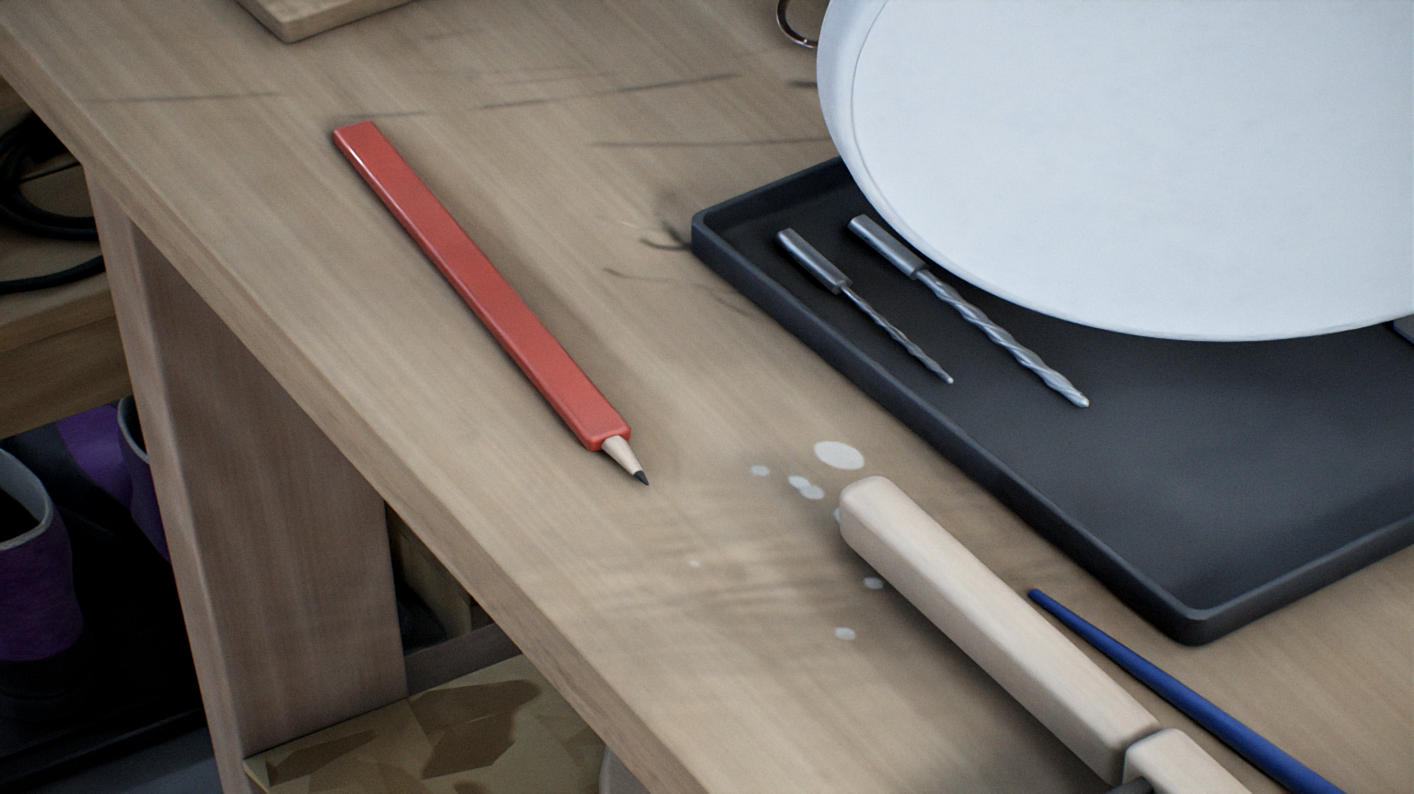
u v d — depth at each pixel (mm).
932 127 830
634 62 1001
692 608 847
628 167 967
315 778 1681
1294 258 854
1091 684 793
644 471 881
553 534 865
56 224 1558
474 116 983
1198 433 888
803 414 896
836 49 818
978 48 809
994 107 823
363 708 1709
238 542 1550
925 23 805
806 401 900
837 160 947
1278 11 794
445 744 1696
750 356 912
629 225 949
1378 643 839
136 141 975
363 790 1675
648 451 886
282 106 986
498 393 902
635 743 836
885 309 921
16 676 1861
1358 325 872
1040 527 861
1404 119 817
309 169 966
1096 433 888
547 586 853
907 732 819
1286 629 843
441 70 998
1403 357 908
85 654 1874
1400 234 845
